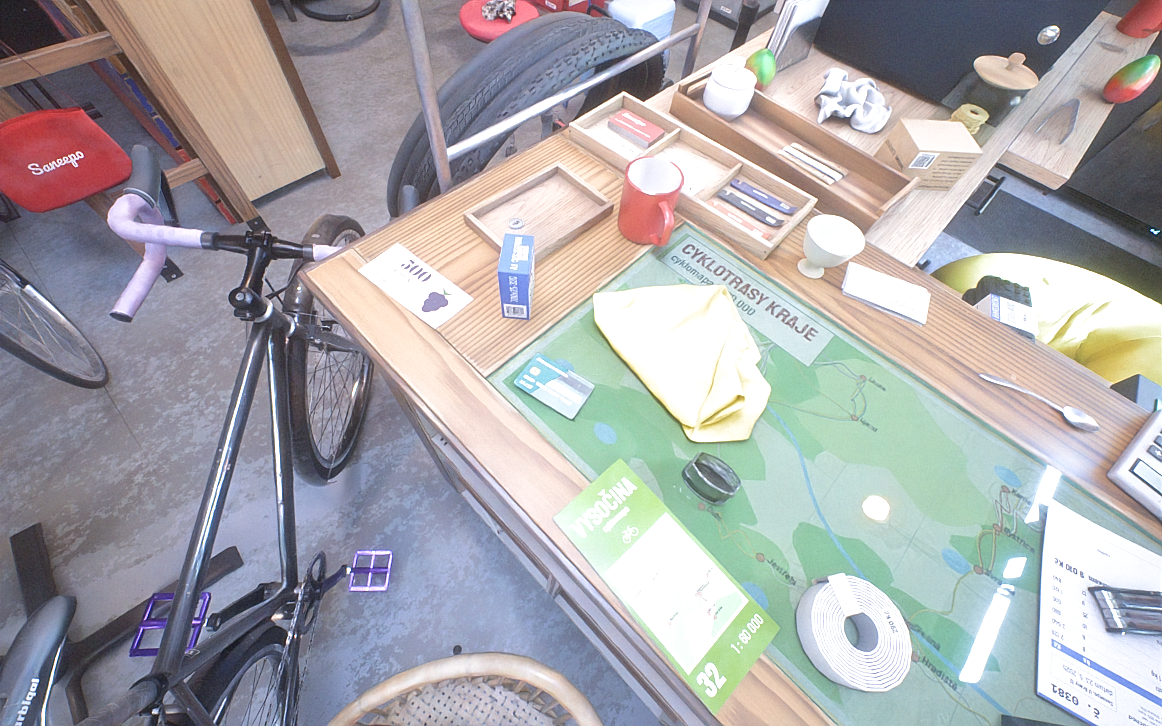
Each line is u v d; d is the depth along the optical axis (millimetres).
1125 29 1183
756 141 785
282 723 870
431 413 535
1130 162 2070
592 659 1217
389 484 1414
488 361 575
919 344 631
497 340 592
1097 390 610
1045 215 2268
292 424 932
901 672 406
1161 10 1128
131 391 1515
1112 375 1446
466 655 579
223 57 1545
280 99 1745
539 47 813
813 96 944
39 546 1243
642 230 667
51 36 2315
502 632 1235
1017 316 815
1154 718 426
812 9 911
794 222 697
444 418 533
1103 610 465
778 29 921
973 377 609
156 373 1553
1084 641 455
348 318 595
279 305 1723
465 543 1342
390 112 2367
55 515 1312
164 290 1725
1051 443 566
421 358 571
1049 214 2271
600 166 782
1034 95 1002
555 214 707
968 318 660
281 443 887
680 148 811
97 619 1194
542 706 885
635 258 680
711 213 701
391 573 1290
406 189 844
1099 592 469
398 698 804
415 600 1261
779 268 687
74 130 1297
